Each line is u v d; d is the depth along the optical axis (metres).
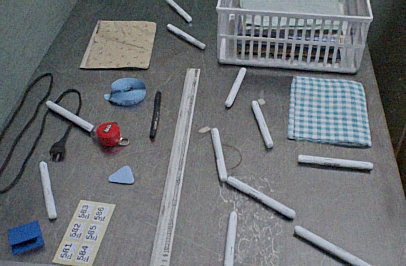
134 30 1.326
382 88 1.852
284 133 1.049
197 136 1.042
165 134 1.047
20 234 0.841
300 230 0.851
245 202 0.913
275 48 1.184
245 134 1.047
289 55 1.239
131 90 1.132
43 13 1.249
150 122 1.075
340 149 1.014
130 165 0.981
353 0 1.355
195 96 1.133
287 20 1.133
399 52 1.748
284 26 1.176
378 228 0.870
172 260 0.823
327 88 1.147
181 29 1.355
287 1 1.263
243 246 0.843
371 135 1.044
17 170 0.972
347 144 1.023
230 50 1.275
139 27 1.337
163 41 1.311
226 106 1.110
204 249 0.838
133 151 1.010
